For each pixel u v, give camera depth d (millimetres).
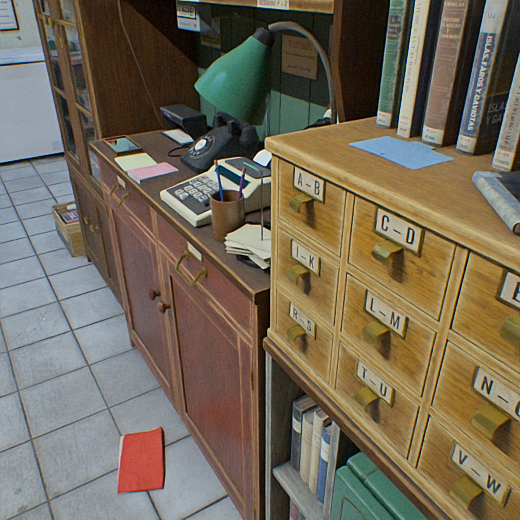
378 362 694
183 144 1691
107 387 2004
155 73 1739
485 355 527
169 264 1378
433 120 703
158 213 1284
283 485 1119
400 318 625
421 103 737
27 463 1699
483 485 581
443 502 648
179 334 1517
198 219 1142
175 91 1805
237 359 1152
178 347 1549
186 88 1822
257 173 1235
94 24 1638
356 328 714
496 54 611
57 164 4348
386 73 765
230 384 1242
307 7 829
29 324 2372
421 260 568
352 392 771
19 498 1586
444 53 658
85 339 2269
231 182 1250
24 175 4124
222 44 1615
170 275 1412
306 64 1271
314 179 700
